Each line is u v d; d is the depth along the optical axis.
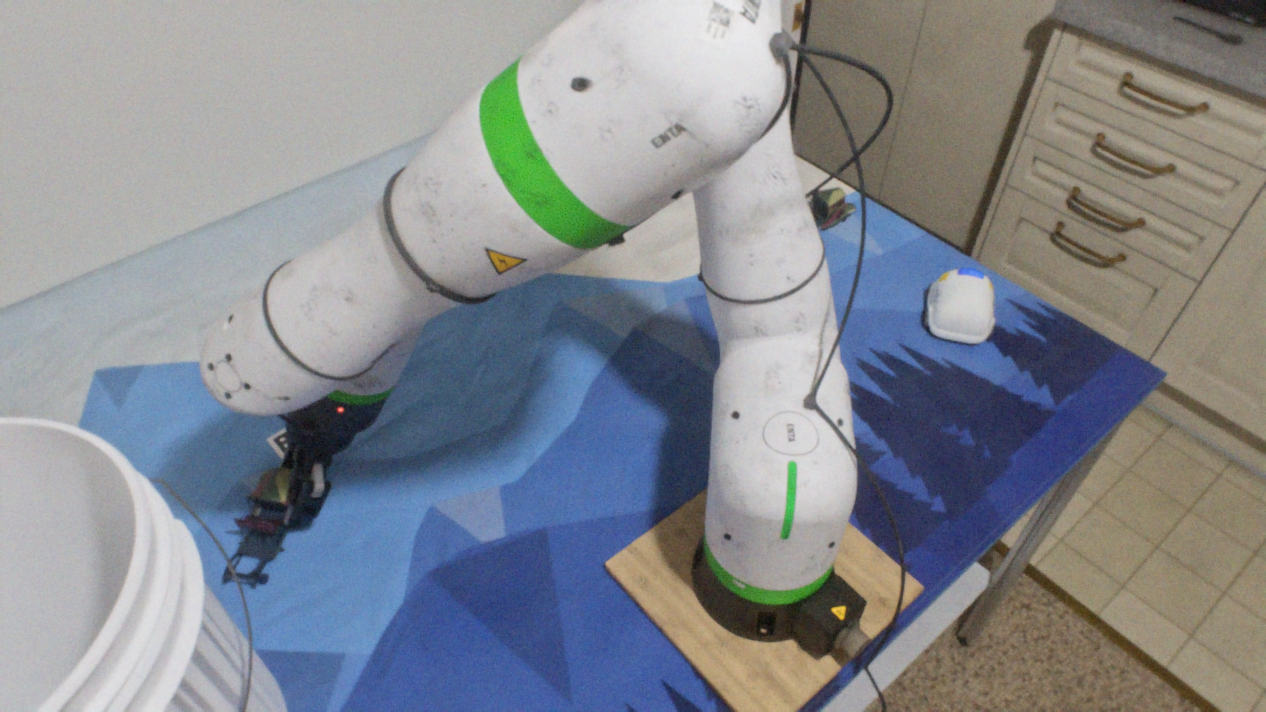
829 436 0.731
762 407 0.748
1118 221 1.872
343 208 1.386
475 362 1.147
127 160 1.224
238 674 0.701
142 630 0.549
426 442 1.055
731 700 0.819
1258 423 1.894
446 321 1.202
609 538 0.959
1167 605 1.797
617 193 0.479
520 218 0.497
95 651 0.504
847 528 0.948
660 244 1.314
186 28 1.174
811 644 0.832
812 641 0.827
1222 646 1.734
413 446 1.051
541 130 0.465
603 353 1.156
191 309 1.225
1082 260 2.041
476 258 0.529
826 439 0.727
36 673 0.802
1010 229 2.151
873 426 1.065
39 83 1.099
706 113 0.435
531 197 0.486
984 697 1.668
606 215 0.495
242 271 1.281
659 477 1.015
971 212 2.389
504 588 0.918
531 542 0.956
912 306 1.213
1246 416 1.908
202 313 1.219
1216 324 1.859
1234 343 1.848
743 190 0.702
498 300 1.231
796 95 3.034
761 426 0.733
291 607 0.905
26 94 1.096
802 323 0.802
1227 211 1.724
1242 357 1.850
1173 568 1.856
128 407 1.099
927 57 2.253
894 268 1.270
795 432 0.722
